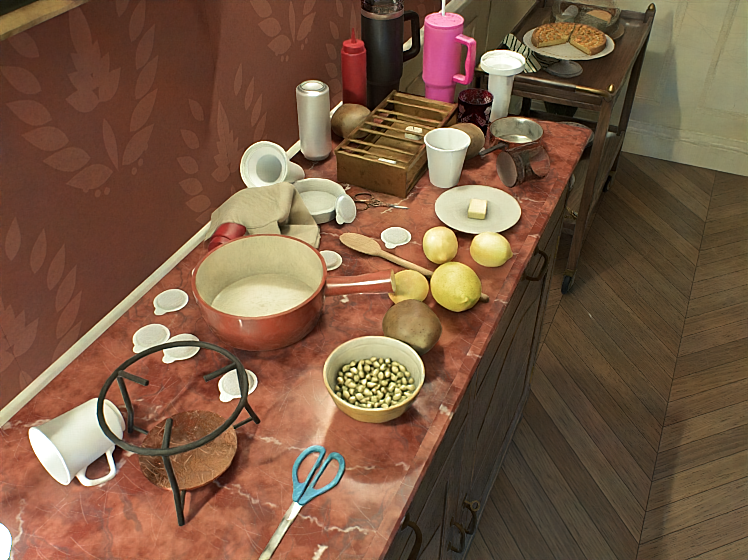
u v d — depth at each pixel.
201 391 1.045
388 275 1.090
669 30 3.098
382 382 0.999
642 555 1.903
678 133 3.325
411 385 0.989
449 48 1.556
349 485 0.924
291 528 0.879
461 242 1.313
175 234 1.279
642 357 2.443
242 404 0.860
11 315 0.991
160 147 1.178
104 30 1.005
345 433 0.987
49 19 0.918
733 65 3.073
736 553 1.908
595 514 1.993
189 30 1.167
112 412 0.940
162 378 1.064
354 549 0.858
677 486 2.061
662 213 3.083
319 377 1.065
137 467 0.947
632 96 2.924
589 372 2.392
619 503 2.019
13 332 1.002
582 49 2.323
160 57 1.122
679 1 3.014
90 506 0.904
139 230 1.187
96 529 0.880
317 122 1.467
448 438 1.153
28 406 1.026
